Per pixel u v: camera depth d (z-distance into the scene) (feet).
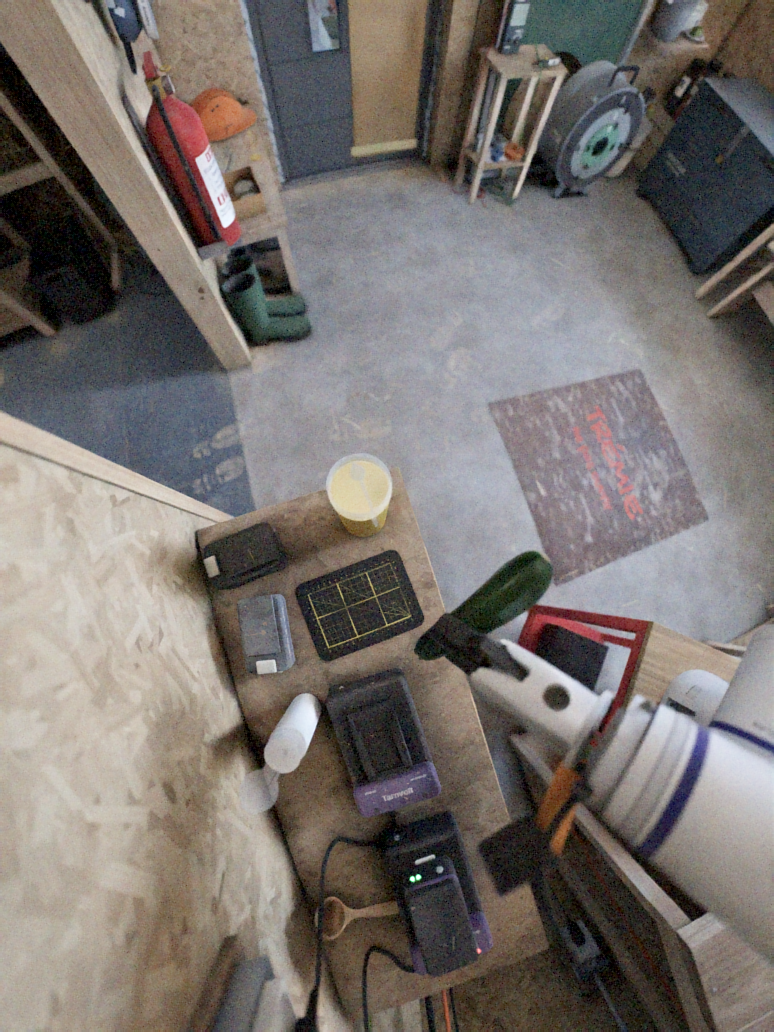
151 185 2.310
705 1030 1.382
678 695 1.929
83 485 1.032
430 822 1.476
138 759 0.894
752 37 4.408
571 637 3.614
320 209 5.735
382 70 4.539
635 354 5.278
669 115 5.475
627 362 5.239
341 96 4.760
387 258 5.505
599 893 3.014
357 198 5.810
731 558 4.647
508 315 5.328
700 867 0.466
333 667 1.682
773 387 5.279
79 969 0.526
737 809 0.468
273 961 1.066
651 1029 1.934
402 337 5.181
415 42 4.284
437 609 1.745
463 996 2.505
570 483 4.796
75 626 0.845
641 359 5.260
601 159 5.225
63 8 1.446
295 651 1.692
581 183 5.690
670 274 5.689
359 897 1.455
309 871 1.476
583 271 5.597
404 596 1.744
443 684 1.675
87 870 0.622
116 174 2.148
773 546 4.699
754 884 0.413
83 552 0.958
